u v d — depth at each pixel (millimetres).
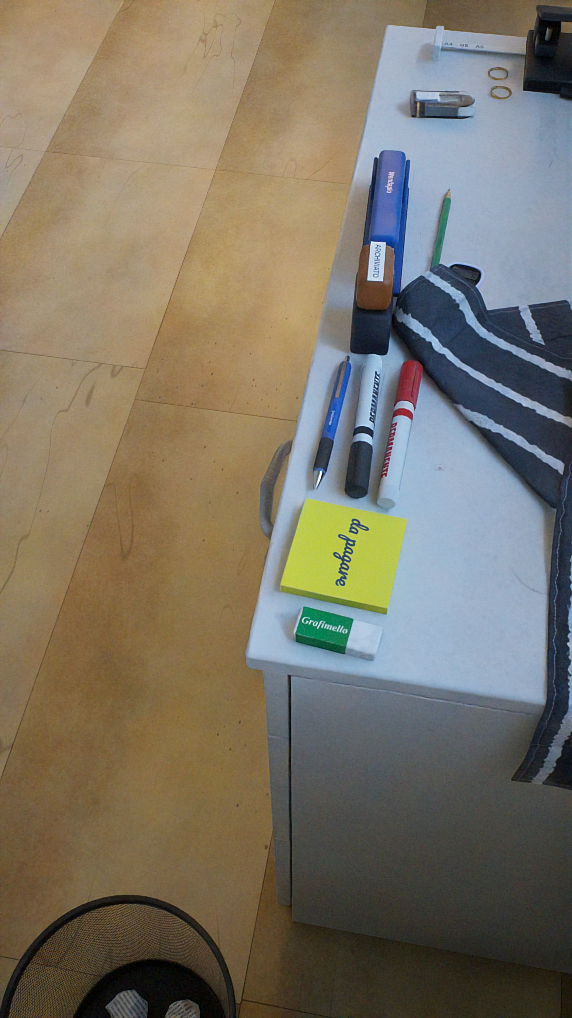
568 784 711
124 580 1600
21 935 1293
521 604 683
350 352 820
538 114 1008
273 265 2026
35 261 2039
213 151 2246
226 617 1560
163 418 1795
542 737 665
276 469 848
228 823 1374
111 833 1368
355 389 797
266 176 2193
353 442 747
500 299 855
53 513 1677
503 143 981
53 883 1330
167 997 1246
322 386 799
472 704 664
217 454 1747
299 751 790
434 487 740
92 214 2123
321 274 2010
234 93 2375
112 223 2106
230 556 1625
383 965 1269
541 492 727
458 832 883
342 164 2215
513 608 681
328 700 698
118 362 1875
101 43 2506
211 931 1294
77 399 1823
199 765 1422
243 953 1278
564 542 699
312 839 981
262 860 1345
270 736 780
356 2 2608
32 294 1983
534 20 2551
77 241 2073
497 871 958
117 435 1773
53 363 1875
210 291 1984
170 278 2007
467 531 718
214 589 1589
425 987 1254
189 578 1601
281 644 666
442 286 820
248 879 1331
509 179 948
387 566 690
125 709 1472
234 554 1627
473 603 683
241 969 1267
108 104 2353
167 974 1261
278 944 1284
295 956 1276
